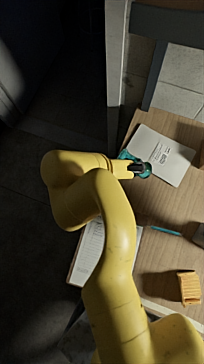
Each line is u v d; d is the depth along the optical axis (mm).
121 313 270
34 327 1502
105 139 1838
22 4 1486
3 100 1666
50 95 1993
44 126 1913
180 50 607
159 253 753
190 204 789
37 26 1678
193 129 864
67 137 1869
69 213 349
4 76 1531
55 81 2030
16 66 1613
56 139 1871
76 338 815
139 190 816
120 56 701
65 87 2004
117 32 617
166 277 731
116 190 324
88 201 322
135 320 270
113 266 285
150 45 629
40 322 1508
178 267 736
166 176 808
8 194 1776
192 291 706
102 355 265
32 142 1883
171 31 299
